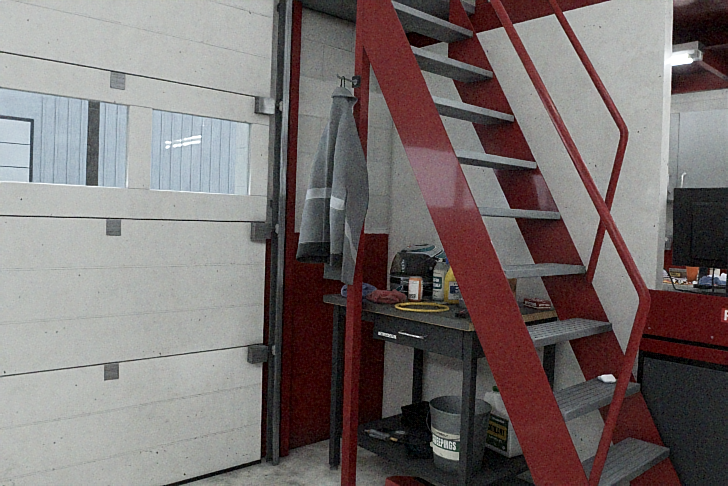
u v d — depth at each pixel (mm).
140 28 2483
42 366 2288
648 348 2264
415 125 2370
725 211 2304
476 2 3113
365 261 3489
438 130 2280
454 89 3225
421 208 3403
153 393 2600
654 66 2426
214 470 2819
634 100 2490
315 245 2554
